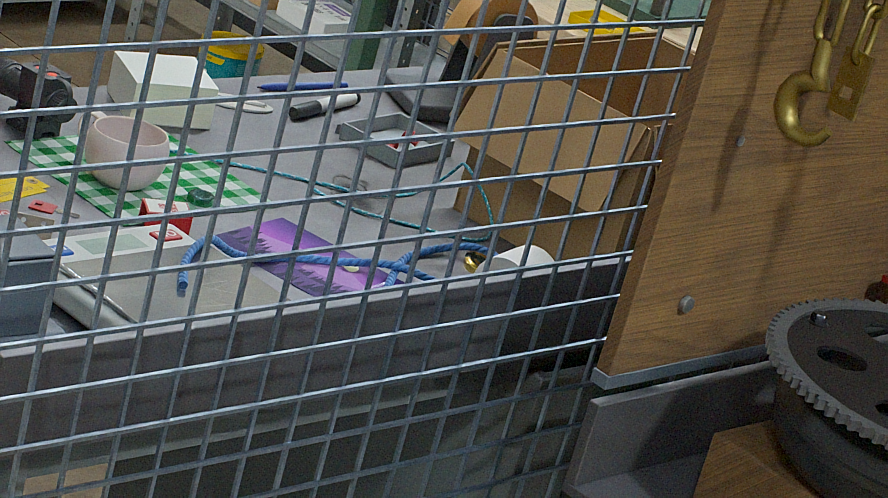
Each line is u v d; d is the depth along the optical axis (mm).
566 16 4245
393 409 2541
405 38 4830
